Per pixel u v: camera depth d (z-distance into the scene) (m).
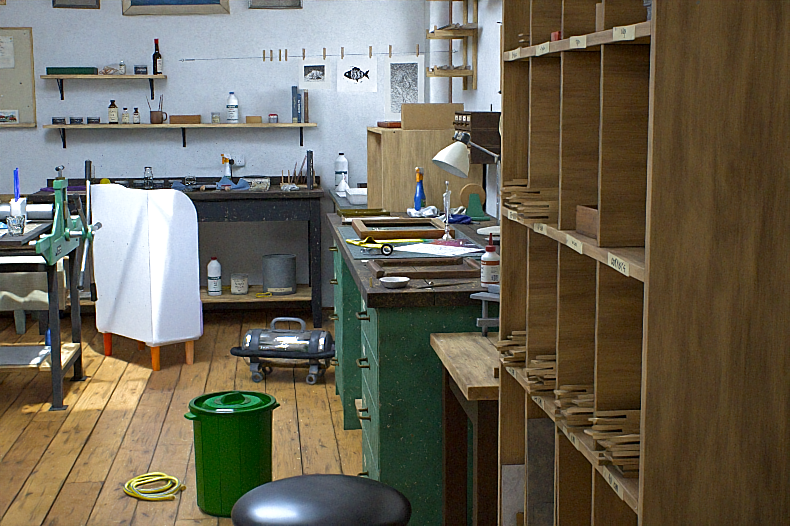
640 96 1.631
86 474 4.478
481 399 2.674
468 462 3.387
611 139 1.635
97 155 7.682
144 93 7.659
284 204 7.233
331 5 7.711
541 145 2.085
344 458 4.662
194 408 3.973
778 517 1.492
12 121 7.564
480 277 3.530
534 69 2.064
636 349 1.683
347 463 4.597
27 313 7.781
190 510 4.077
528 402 2.151
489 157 5.149
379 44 7.783
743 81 1.405
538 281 2.120
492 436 2.718
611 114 1.630
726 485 1.478
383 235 4.471
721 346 1.450
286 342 5.888
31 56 7.526
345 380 5.035
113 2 7.555
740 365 1.457
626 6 1.611
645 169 1.647
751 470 1.479
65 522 3.966
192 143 7.738
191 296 6.259
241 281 7.424
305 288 7.683
